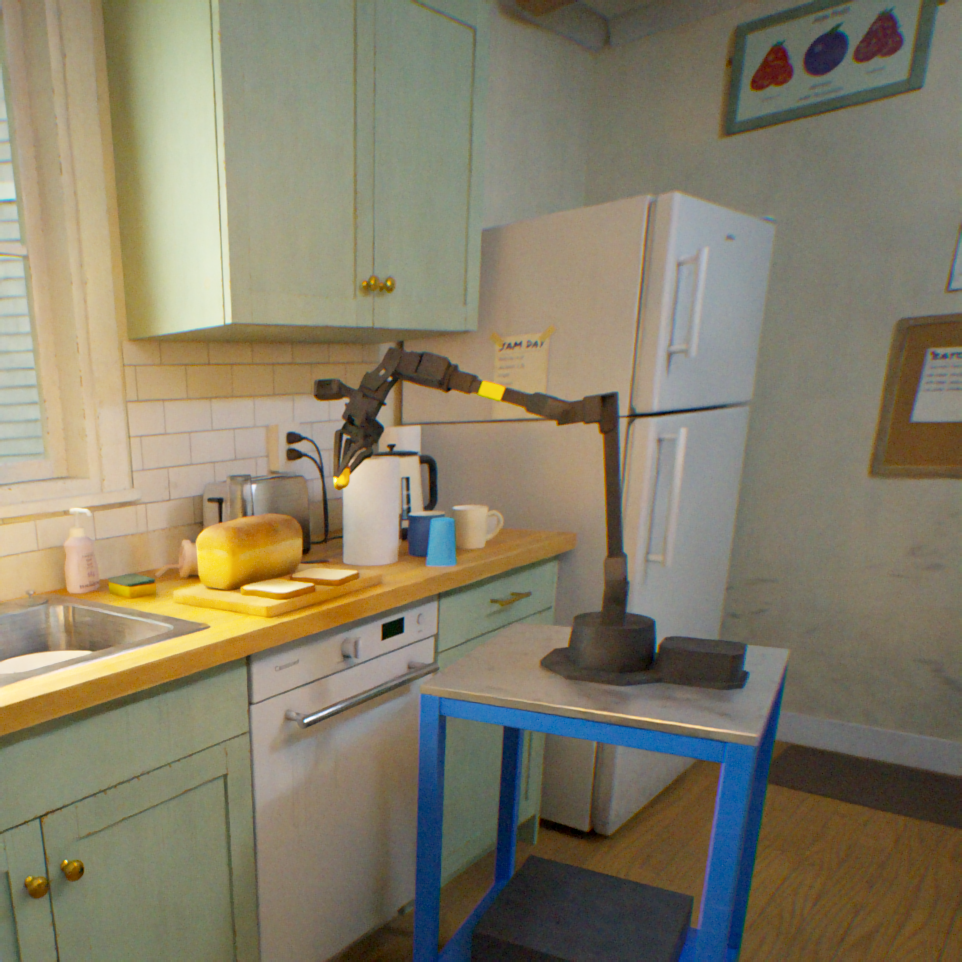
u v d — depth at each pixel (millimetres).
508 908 1618
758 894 2166
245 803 1534
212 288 1647
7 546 1750
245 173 1589
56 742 1219
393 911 1982
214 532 1590
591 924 1554
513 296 2219
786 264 2728
